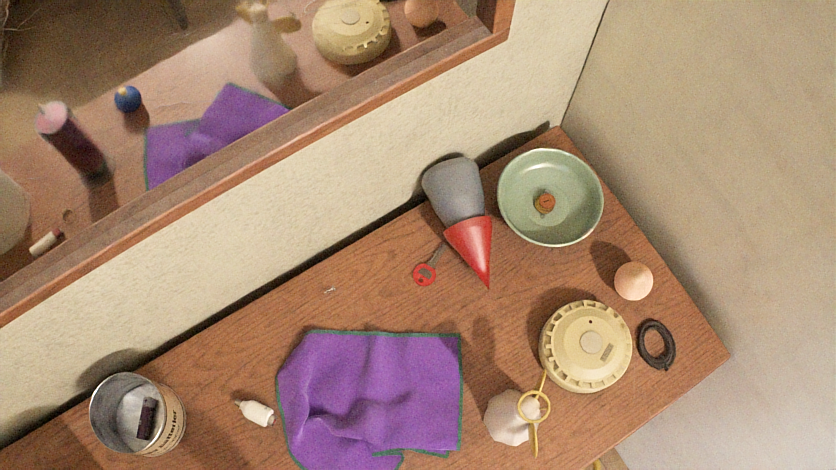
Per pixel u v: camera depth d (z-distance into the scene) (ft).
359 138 2.077
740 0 1.636
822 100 1.553
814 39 1.468
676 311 2.556
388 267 2.628
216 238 2.098
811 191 1.768
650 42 2.110
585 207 2.655
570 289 2.592
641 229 2.852
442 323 2.553
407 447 2.344
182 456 2.385
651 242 2.830
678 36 1.964
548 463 2.372
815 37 1.461
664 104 2.230
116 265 1.873
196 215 1.907
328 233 2.589
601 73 2.483
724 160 2.087
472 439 2.407
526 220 2.655
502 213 2.569
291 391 2.428
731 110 1.926
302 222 2.368
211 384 2.478
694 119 2.121
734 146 2.003
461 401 2.440
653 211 2.682
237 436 2.413
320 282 2.610
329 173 2.165
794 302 2.095
